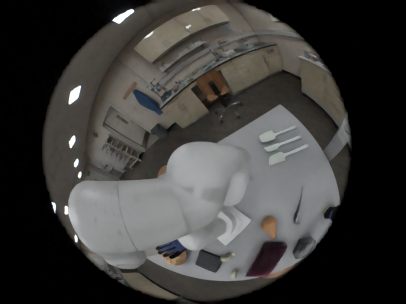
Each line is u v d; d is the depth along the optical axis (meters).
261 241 0.214
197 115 2.126
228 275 0.150
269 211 0.275
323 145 0.461
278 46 0.647
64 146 0.661
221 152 0.104
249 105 1.558
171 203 0.072
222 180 0.092
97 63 0.535
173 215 0.066
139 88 1.821
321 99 0.381
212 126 1.903
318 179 0.160
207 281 0.400
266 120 0.467
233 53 1.179
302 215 0.153
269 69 1.263
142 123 2.628
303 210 0.162
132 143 3.160
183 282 0.455
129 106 2.094
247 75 1.457
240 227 0.307
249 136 0.502
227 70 1.383
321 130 0.510
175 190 0.085
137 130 3.584
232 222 0.295
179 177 0.089
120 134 2.807
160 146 2.879
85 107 1.157
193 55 1.443
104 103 1.702
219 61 1.353
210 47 1.302
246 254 0.207
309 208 0.142
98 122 2.025
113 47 0.537
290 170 0.290
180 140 2.349
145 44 0.862
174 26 0.670
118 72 1.275
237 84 1.630
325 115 0.431
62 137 0.516
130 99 1.956
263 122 0.476
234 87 1.684
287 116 0.379
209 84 1.106
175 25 0.652
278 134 0.385
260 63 1.188
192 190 0.085
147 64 1.417
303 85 0.645
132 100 1.998
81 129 1.451
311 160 0.221
